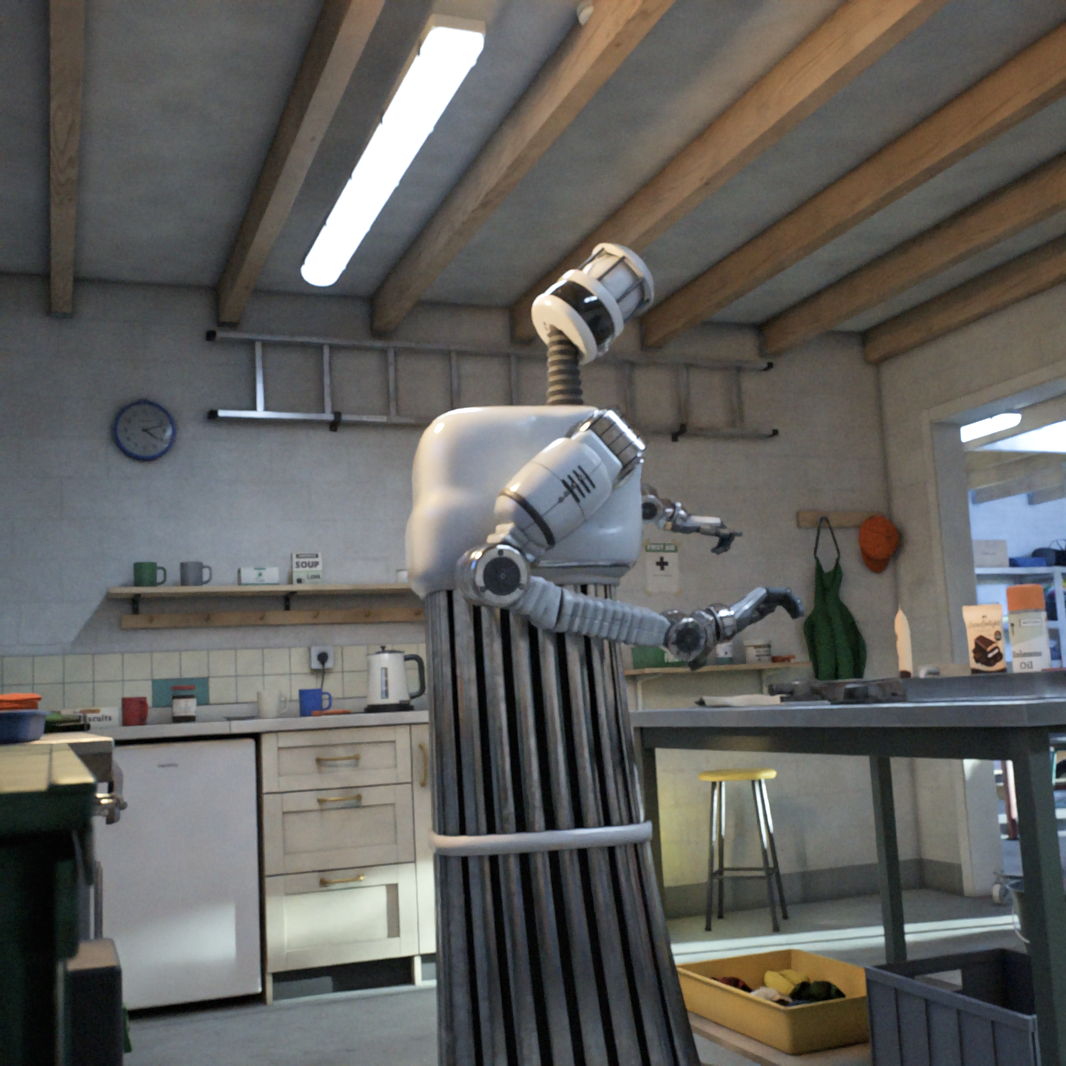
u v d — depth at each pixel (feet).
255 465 15.626
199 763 13.084
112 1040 2.961
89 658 14.608
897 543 18.459
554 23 9.999
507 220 14.034
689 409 17.960
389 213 13.663
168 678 14.896
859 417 19.003
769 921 16.262
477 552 5.932
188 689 14.608
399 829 13.683
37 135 11.440
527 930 6.296
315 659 15.425
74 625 14.622
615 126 11.859
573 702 6.414
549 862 6.357
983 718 5.847
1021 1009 7.380
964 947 14.076
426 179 12.831
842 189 13.273
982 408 17.239
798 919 16.297
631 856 6.394
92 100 10.850
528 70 10.722
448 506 6.349
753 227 14.633
